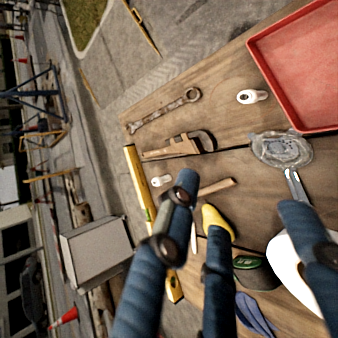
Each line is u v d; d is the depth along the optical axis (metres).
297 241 0.087
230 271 0.114
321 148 0.307
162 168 0.641
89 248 1.883
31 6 3.301
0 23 8.294
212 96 0.460
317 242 0.082
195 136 0.490
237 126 0.416
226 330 0.091
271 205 0.376
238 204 0.432
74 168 3.580
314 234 0.086
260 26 0.361
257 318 0.412
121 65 1.876
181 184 0.125
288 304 0.368
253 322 0.415
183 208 0.106
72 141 3.672
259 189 0.391
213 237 0.134
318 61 0.297
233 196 0.440
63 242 2.018
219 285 0.107
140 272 0.076
